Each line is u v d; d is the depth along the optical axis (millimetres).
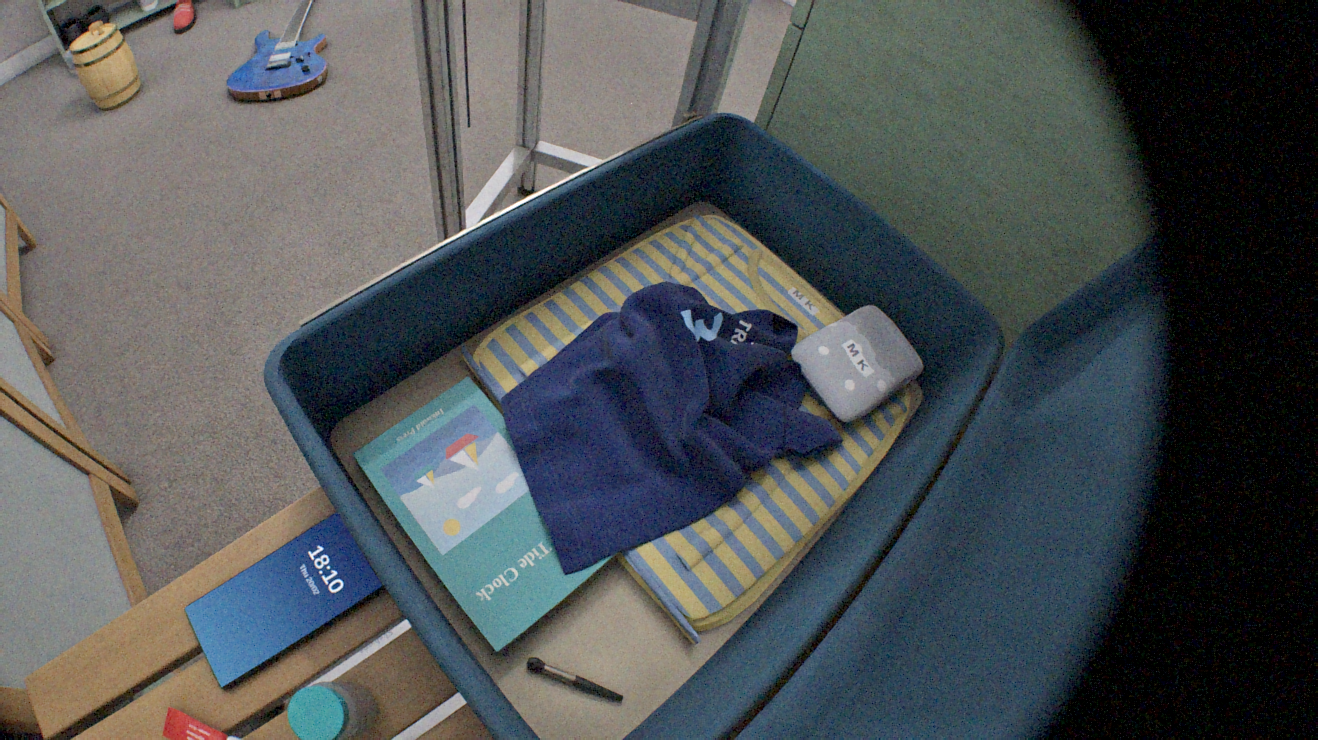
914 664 213
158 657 339
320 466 304
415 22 630
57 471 621
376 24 1761
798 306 498
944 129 388
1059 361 322
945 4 327
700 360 404
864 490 407
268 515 848
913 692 195
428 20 621
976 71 336
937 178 418
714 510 393
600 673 344
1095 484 190
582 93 1517
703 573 367
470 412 427
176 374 984
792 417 413
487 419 424
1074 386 276
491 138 1383
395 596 269
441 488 393
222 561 385
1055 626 150
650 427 401
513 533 377
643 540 378
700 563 370
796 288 511
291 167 1316
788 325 464
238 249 1162
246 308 1073
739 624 361
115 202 1258
